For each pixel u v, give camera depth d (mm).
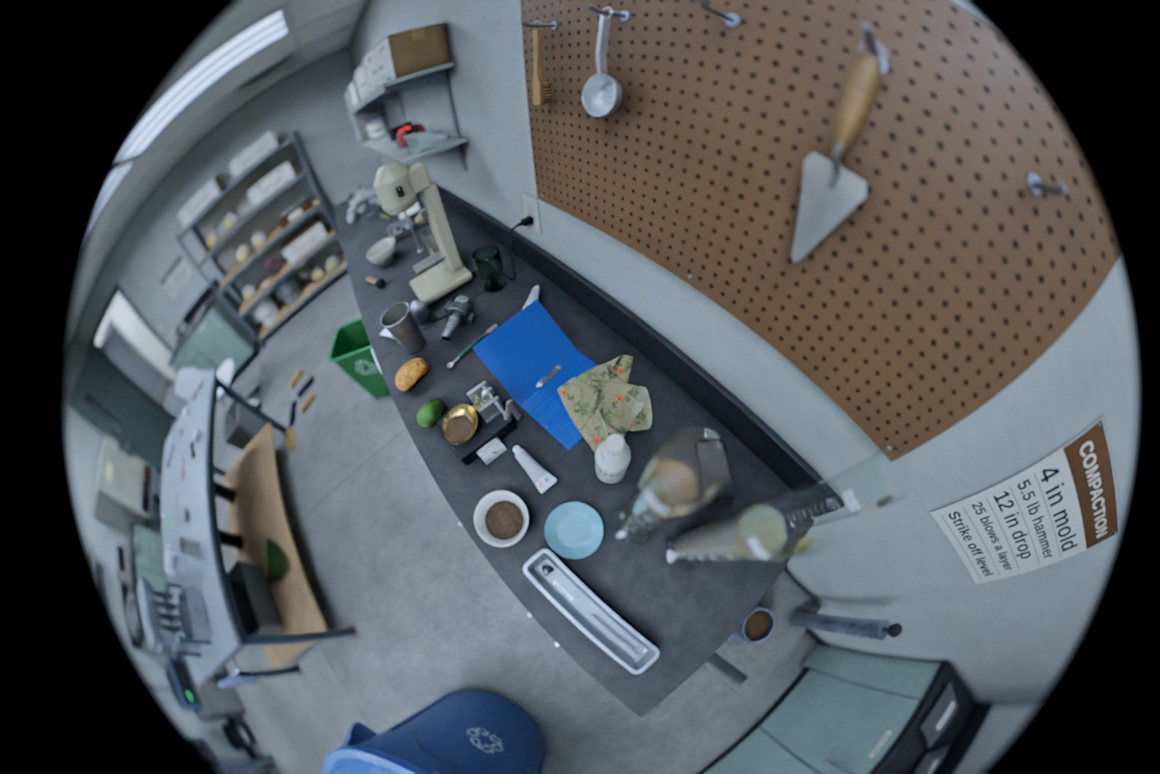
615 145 436
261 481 1174
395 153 791
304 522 1290
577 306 920
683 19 183
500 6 286
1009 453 162
